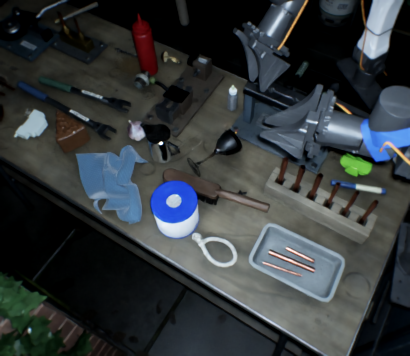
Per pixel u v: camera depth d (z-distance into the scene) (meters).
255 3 2.737
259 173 1.070
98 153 1.110
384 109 0.542
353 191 1.034
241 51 2.511
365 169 1.038
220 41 2.561
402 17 2.234
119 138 1.144
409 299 0.884
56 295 1.785
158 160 1.073
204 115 1.175
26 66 1.302
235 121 1.151
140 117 1.180
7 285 0.630
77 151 1.127
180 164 1.093
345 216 0.979
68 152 1.126
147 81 1.211
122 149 1.082
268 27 0.784
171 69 1.273
